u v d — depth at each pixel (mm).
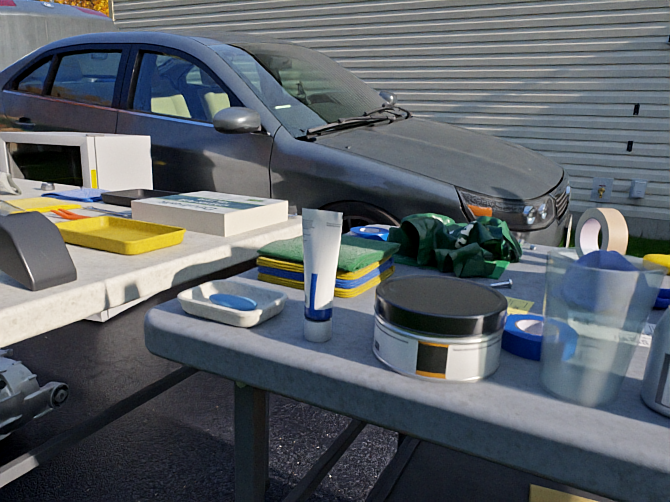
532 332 510
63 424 1582
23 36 3842
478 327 403
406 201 2263
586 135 4796
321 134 2661
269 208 1019
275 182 2548
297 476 1392
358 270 615
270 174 2540
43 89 3206
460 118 5285
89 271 670
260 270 658
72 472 1371
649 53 4452
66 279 618
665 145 4540
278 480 1374
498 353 434
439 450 1034
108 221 918
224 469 1408
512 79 4994
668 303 611
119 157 2354
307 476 697
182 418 1641
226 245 849
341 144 2495
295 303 583
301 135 2566
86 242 783
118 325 2353
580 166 4880
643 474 331
